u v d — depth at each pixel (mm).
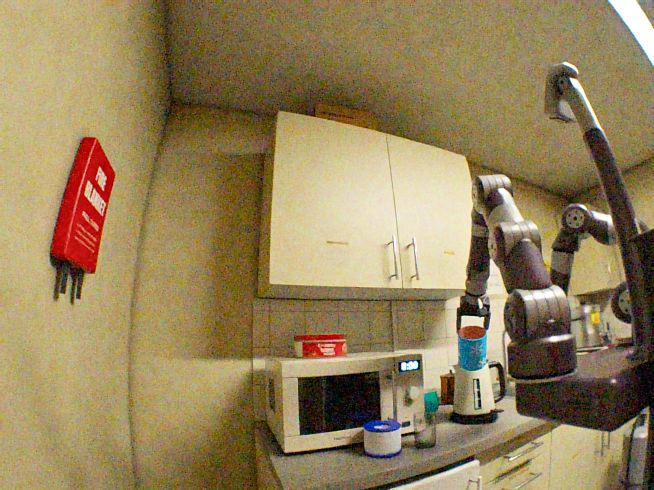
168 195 1216
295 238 1030
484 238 743
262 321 1217
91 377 642
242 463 1027
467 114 1514
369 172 1223
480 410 910
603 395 291
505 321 499
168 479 903
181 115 1333
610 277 1808
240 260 1260
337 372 844
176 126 1309
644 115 1243
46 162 409
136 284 1076
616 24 757
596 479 952
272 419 915
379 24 1002
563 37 922
